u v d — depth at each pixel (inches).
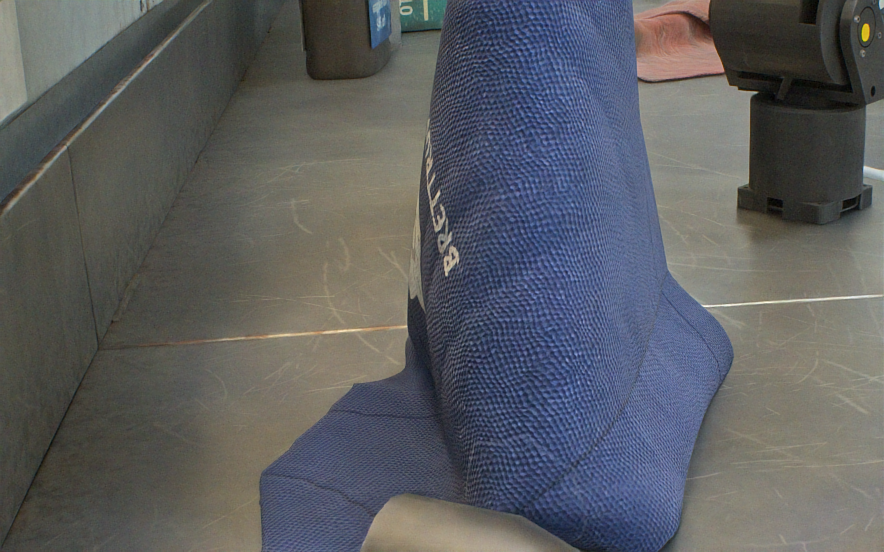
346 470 16.49
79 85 27.58
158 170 27.22
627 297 15.29
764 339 20.12
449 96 14.51
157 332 21.56
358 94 39.58
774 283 22.44
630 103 15.91
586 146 14.34
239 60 42.81
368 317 21.73
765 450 16.68
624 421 14.64
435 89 14.88
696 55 43.42
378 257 24.64
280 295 22.94
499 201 13.94
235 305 22.58
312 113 37.31
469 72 14.21
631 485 14.23
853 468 16.09
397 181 29.71
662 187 28.34
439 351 14.89
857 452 16.49
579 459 13.98
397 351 20.31
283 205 28.34
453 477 15.70
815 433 17.05
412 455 16.81
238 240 26.12
